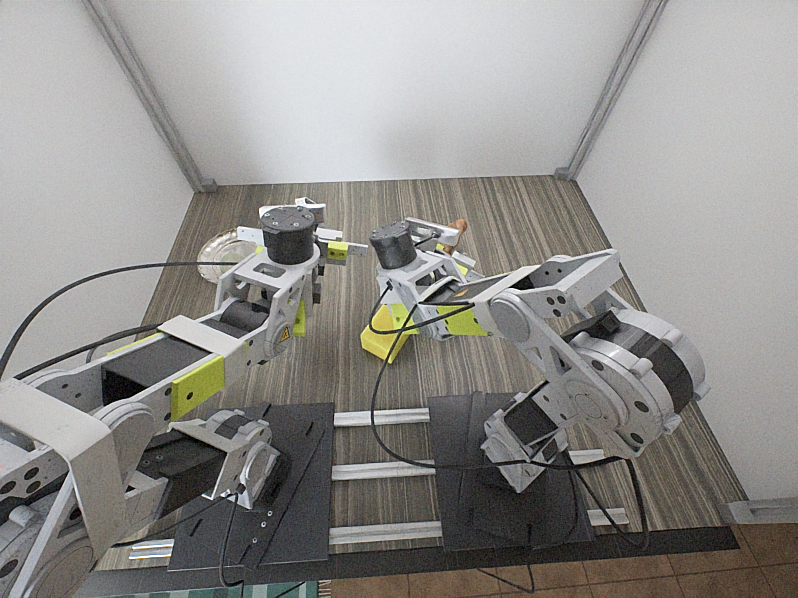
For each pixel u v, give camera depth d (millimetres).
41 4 557
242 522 522
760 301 543
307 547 513
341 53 754
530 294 268
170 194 880
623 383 235
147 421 248
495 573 1201
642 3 711
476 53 769
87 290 620
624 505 568
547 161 1010
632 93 793
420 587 1178
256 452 434
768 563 1221
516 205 972
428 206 968
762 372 545
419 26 722
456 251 646
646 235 770
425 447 616
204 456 355
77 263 602
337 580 1187
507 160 999
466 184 1022
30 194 526
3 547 197
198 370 293
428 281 549
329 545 536
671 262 707
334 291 804
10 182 498
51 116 566
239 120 861
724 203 593
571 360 256
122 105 726
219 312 393
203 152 925
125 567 520
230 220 932
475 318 346
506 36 746
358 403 659
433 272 567
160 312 769
